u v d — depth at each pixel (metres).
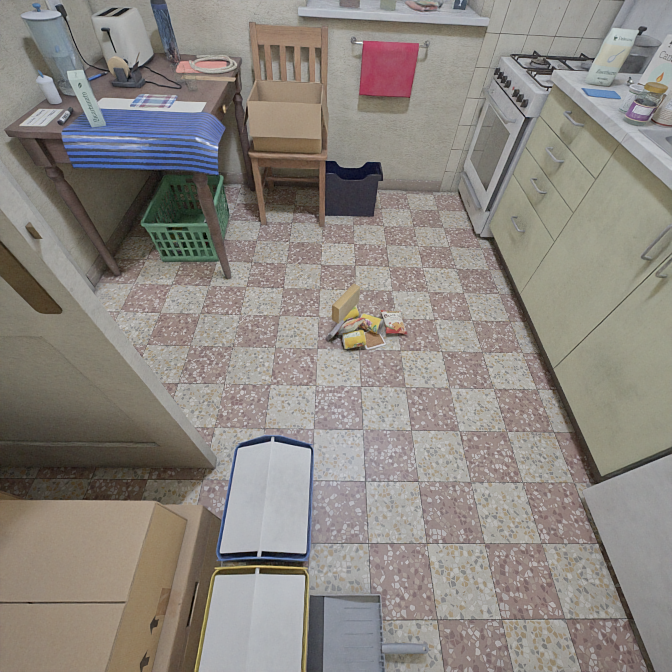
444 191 2.539
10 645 0.580
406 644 0.965
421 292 1.892
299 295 1.840
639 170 1.084
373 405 1.467
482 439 1.396
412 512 1.221
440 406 1.478
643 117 1.112
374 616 1.040
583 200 1.321
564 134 1.437
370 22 1.790
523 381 1.571
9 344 0.663
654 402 1.017
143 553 0.677
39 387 0.800
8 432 1.018
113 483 1.238
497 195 1.965
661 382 0.997
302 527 0.864
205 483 1.251
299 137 1.747
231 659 0.687
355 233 2.190
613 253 1.176
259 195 2.035
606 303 1.200
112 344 0.647
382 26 1.803
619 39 1.262
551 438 1.411
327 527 1.181
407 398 1.494
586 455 1.366
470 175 2.243
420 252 2.101
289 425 1.398
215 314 1.736
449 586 1.095
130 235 2.084
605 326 1.202
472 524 1.206
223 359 1.576
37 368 0.733
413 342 1.681
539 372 1.605
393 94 1.989
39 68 1.448
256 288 1.858
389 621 1.037
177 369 1.534
